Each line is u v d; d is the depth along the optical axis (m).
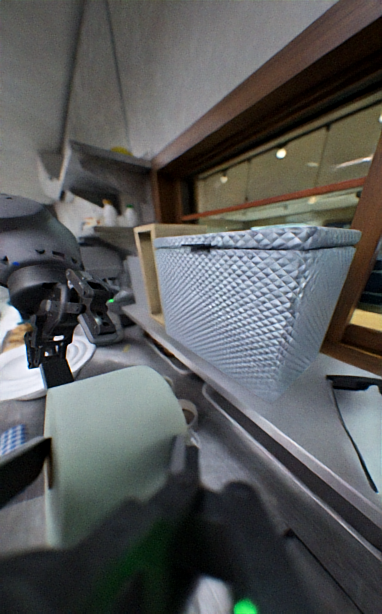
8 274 0.207
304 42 0.274
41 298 0.197
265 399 0.289
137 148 0.724
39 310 0.204
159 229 0.431
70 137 1.373
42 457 0.095
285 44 0.296
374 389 0.311
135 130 0.696
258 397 0.301
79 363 0.472
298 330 0.238
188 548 0.052
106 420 0.094
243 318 0.268
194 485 0.061
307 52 0.275
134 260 0.642
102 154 0.576
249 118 0.398
